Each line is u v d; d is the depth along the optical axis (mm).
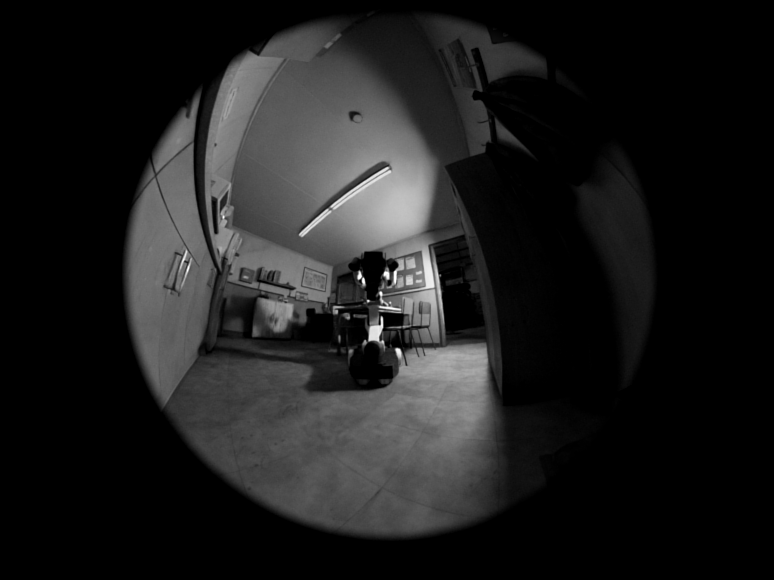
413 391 761
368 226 2805
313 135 1045
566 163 179
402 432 376
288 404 471
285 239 2926
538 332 428
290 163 1302
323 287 4180
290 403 486
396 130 1116
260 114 597
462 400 557
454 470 159
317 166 1448
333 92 651
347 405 582
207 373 375
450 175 955
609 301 152
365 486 128
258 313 2141
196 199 193
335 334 2746
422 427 397
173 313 173
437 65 419
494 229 680
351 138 1169
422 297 2660
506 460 128
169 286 138
